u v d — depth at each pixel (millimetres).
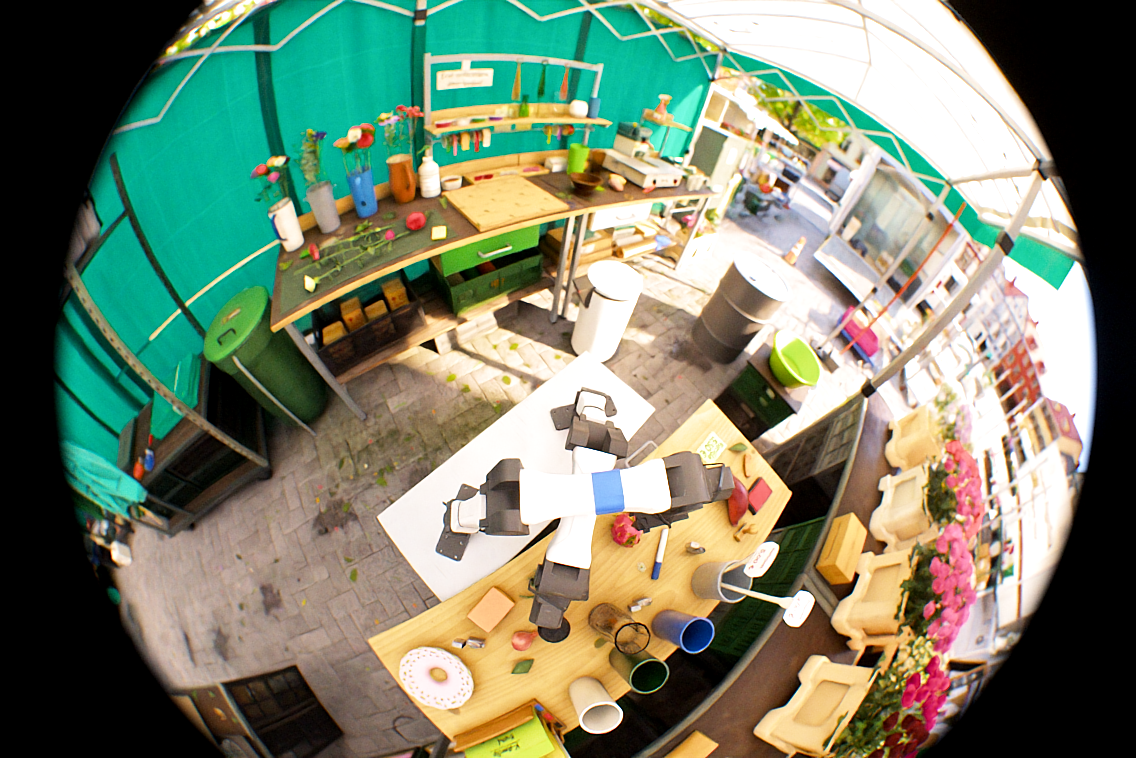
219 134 371
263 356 865
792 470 1346
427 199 1253
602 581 595
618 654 454
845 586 534
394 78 873
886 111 875
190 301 690
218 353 635
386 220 1104
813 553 616
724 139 2405
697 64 1735
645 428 1750
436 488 696
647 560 636
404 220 1113
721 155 2564
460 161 1565
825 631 449
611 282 1517
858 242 3743
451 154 1490
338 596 892
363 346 1289
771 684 371
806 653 415
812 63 1120
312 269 871
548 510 320
